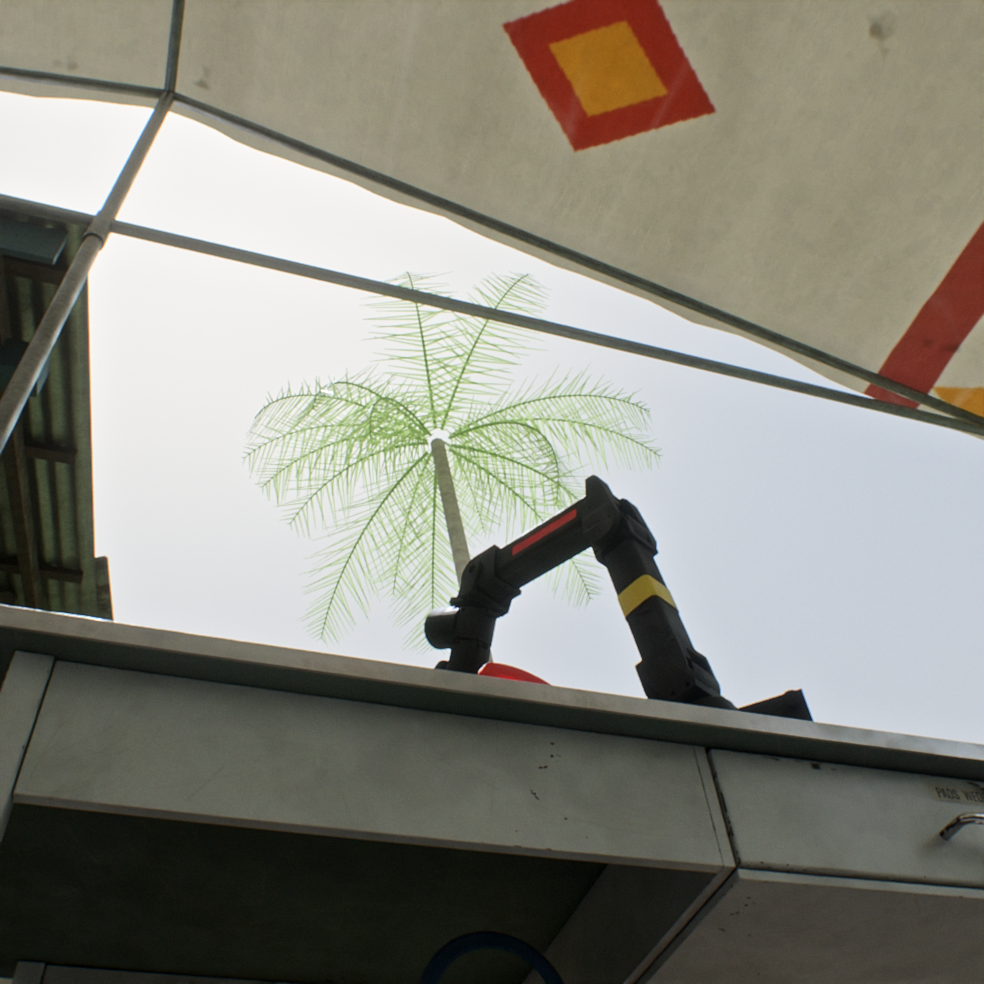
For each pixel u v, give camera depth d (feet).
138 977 3.672
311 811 2.437
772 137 9.173
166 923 3.471
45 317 6.872
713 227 9.849
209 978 3.745
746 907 2.771
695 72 8.970
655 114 9.294
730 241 9.933
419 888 3.423
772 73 8.796
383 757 2.617
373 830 2.448
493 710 2.803
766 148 9.254
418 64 9.642
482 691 2.752
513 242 10.604
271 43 9.912
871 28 8.454
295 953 3.678
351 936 3.618
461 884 3.424
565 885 3.479
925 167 9.009
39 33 9.606
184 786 2.386
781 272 10.057
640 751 2.892
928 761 3.133
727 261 10.075
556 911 3.599
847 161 9.157
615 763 2.832
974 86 8.509
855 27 8.483
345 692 2.708
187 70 10.365
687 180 9.651
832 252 9.762
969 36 8.306
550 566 4.587
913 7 8.280
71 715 2.436
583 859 2.599
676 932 2.912
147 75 10.375
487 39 9.330
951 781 3.160
